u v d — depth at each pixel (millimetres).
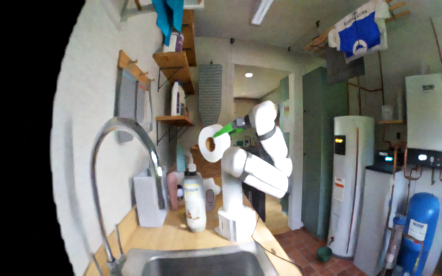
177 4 328
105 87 331
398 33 1247
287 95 2781
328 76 1553
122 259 266
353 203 1570
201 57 1838
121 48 397
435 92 784
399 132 1435
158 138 1028
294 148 2378
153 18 670
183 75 1184
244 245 537
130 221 481
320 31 1751
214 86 1866
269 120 614
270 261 457
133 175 589
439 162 787
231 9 1390
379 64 1612
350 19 988
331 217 1883
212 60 1894
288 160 717
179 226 616
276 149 649
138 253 383
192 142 1873
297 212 2467
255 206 2555
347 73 1309
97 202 205
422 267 800
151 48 740
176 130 1702
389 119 1394
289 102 2473
